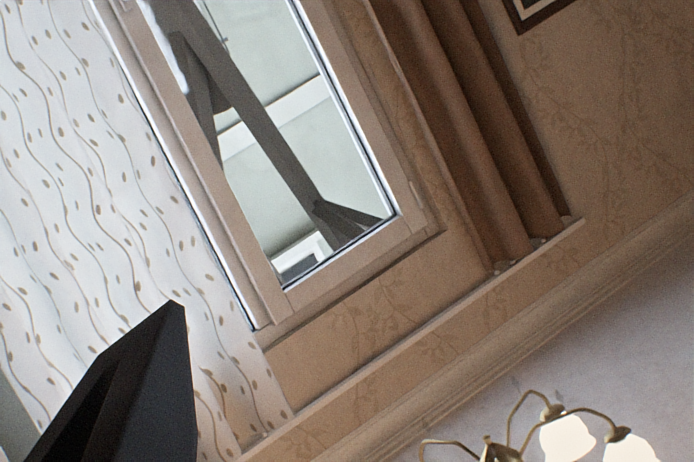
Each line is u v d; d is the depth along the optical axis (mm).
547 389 5854
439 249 6186
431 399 6117
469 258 6241
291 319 5955
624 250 6524
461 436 5820
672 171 6656
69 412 172
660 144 6634
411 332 6126
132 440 155
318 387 5958
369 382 6047
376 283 6070
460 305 6105
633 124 6580
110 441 155
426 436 5948
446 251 6199
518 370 6110
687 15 6709
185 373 167
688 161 6691
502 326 6288
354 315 6028
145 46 5722
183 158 5795
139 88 5733
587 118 6486
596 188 6496
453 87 6053
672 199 6652
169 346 168
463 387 6135
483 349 6238
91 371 176
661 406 5361
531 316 6332
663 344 5766
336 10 6067
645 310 6089
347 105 6062
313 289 5970
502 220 6159
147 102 5744
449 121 6105
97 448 157
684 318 5880
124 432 155
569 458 4374
